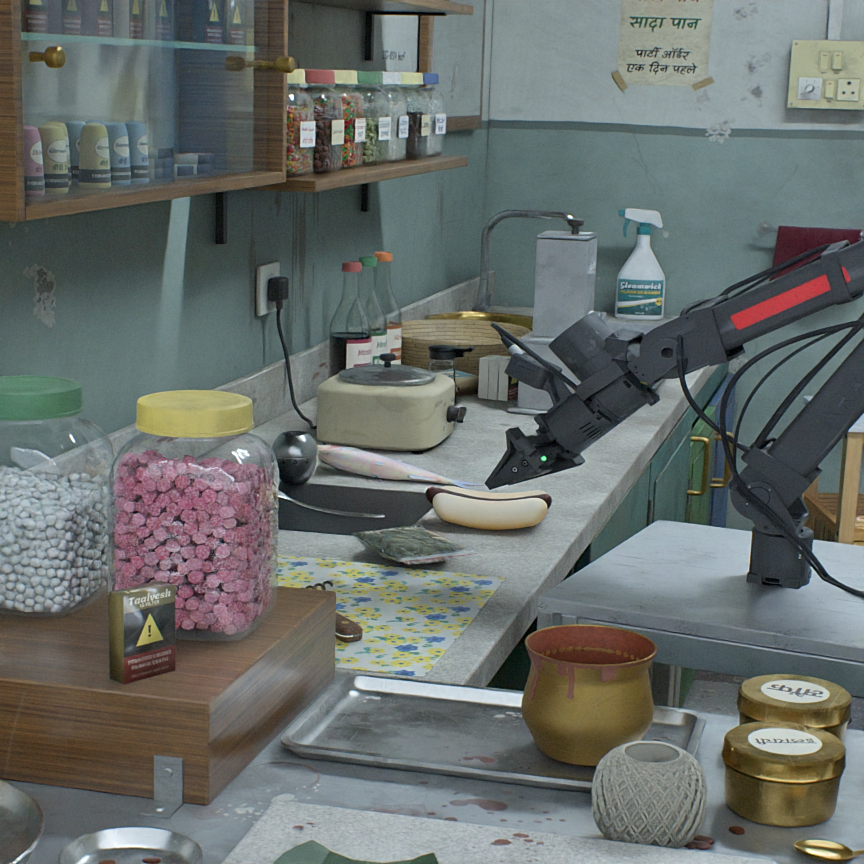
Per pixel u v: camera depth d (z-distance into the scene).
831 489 4.099
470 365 3.093
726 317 1.765
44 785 1.332
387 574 1.913
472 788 1.348
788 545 1.791
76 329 2.142
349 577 1.898
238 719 1.346
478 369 3.108
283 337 2.773
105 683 1.313
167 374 2.425
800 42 3.855
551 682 1.372
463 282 3.906
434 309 3.643
